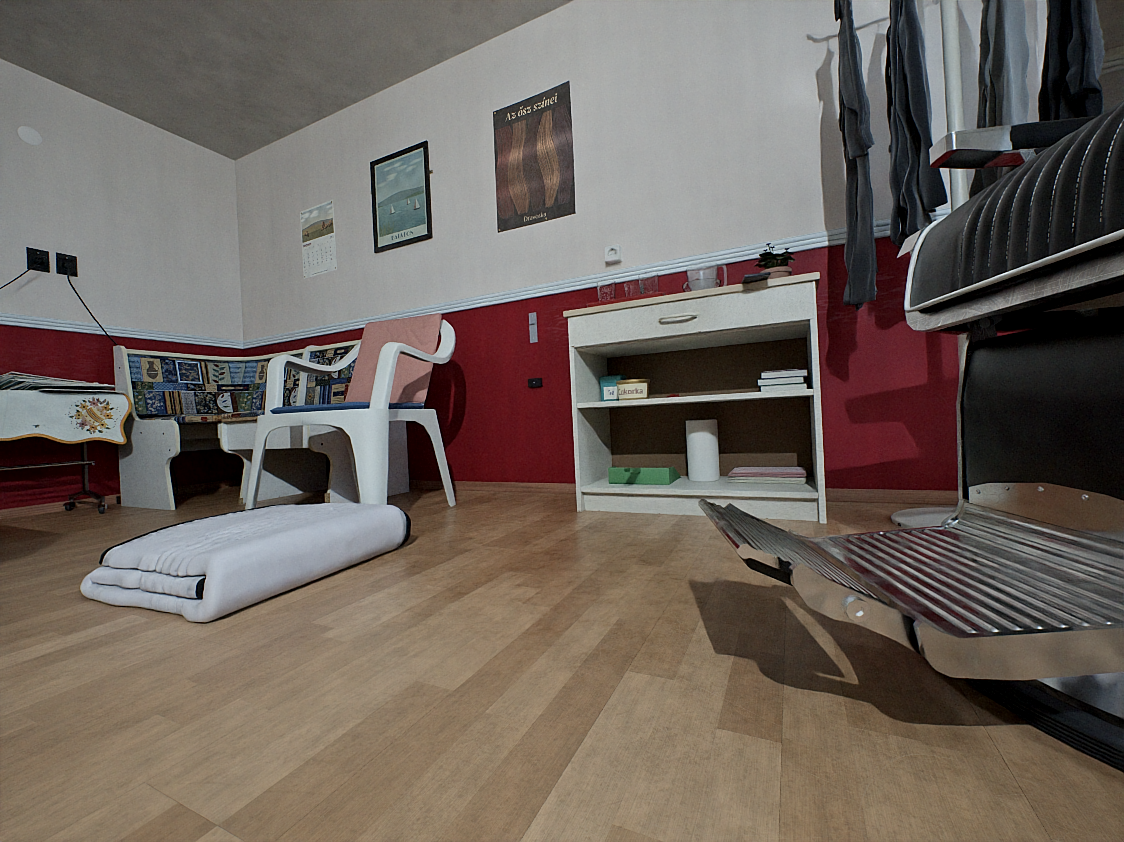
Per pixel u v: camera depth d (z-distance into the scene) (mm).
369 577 1110
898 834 384
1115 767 439
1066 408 560
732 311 1503
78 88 2493
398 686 641
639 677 635
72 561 1381
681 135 1931
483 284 2371
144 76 2437
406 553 1302
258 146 3095
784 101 1763
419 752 510
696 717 546
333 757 508
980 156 881
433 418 1937
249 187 3179
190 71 2421
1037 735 487
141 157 2766
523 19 2211
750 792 435
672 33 1937
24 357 2305
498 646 742
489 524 1616
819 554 629
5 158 2271
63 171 2458
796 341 1739
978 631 438
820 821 400
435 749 513
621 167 2045
